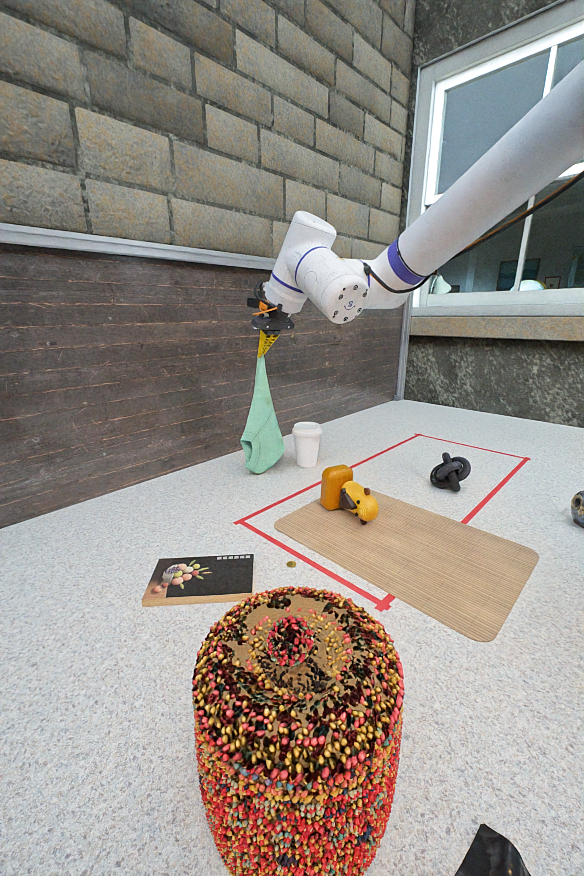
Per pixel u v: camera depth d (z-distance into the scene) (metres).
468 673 0.481
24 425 0.806
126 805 0.354
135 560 0.707
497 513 0.861
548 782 0.369
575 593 0.615
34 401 0.809
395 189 2.047
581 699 0.447
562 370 1.784
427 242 0.673
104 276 0.856
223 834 0.282
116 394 0.932
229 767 0.253
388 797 0.289
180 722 0.426
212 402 1.146
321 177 1.638
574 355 1.739
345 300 0.717
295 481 1.033
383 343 1.783
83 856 0.321
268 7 1.293
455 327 2.001
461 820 0.342
